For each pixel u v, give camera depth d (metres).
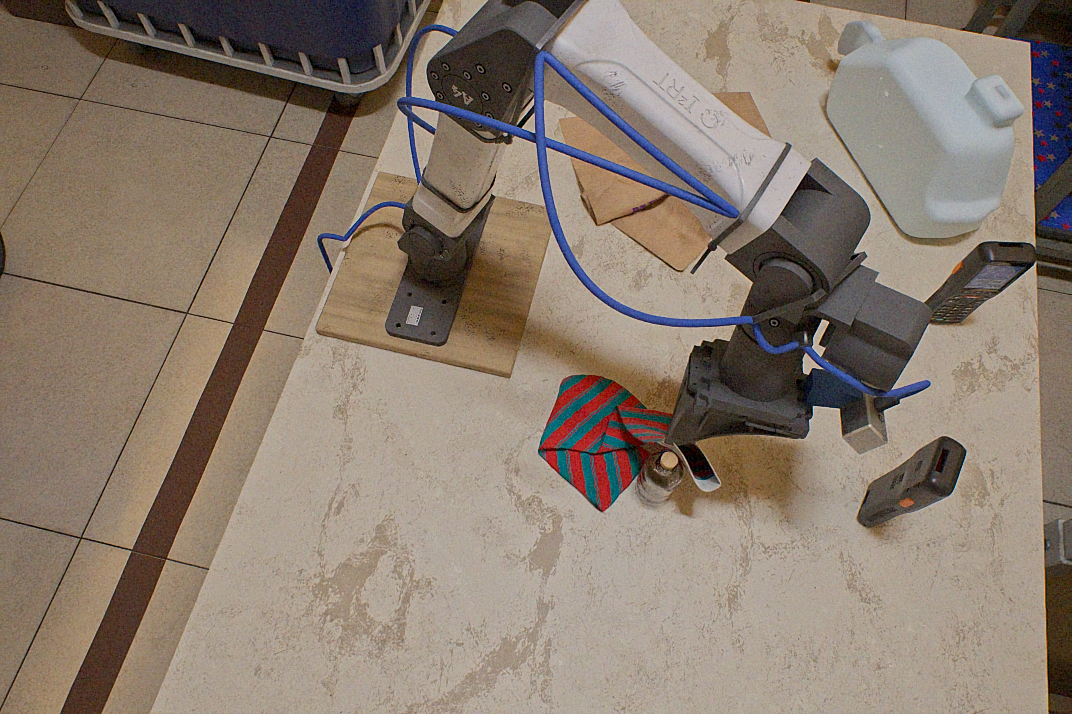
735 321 0.555
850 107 0.983
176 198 1.874
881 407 0.626
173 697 0.740
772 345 0.599
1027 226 0.976
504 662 0.757
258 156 1.929
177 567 1.514
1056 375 1.707
